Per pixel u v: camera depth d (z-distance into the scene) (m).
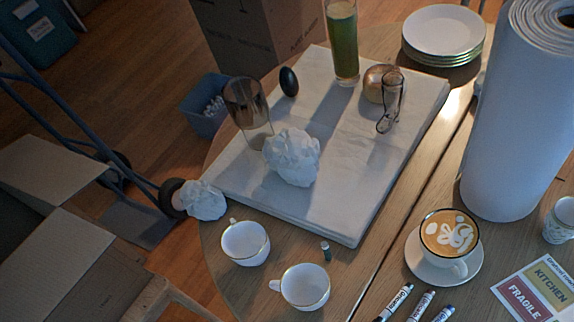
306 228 0.662
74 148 1.420
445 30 0.829
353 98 0.769
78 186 0.744
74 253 0.681
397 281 0.619
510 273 0.615
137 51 2.144
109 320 0.924
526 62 0.404
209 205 0.656
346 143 0.719
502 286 0.604
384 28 0.893
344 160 0.702
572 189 0.677
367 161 0.698
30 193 0.731
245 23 1.533
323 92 0.781
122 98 1.986
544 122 0.450
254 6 1.442
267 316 0.605
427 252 0.560
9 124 1.947
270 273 0.637
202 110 1.820
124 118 1.922
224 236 0.605
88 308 0.856
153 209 1.665
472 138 0.597
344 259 0.641
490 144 0.524
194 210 0.648
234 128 0.782
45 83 1.017
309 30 1.736
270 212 0.675
